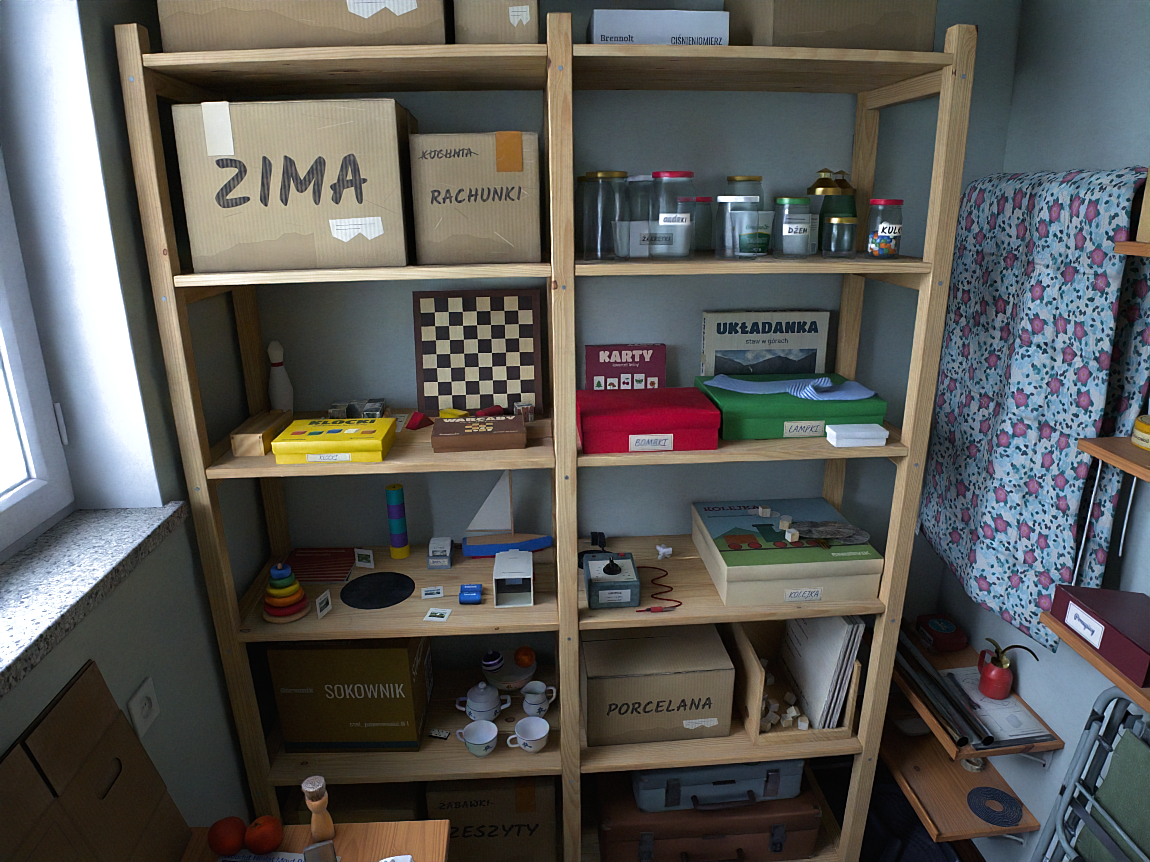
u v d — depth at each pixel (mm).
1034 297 1442
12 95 1145
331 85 1499
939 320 1436
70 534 1263
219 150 1285
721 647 1823
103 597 1115
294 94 1602
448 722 1872
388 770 1708
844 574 1638
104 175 1201
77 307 1259
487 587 1742
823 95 1701
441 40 1259
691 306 1838
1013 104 1722
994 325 1592
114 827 1060
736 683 1916
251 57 1212
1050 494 1453
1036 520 1491
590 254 1628
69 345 1279
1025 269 1488
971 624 1986
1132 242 1110
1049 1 1566
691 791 1855
